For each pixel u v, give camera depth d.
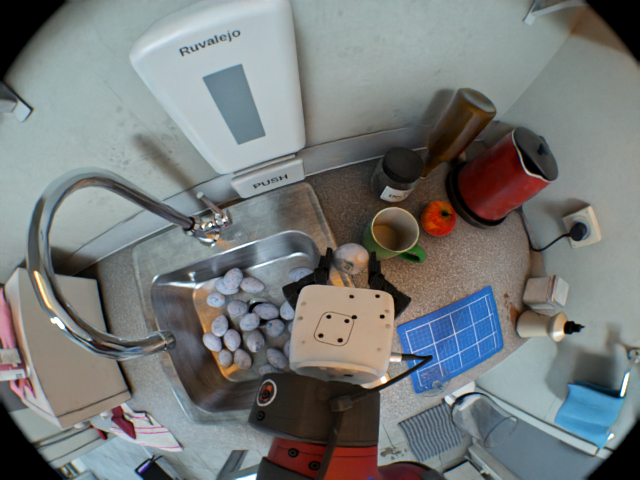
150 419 0.303
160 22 0.059
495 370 0.706
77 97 0.087
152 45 0.060
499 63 0.209
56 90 0.058
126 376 0.334
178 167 0.289
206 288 0.563
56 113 0.079
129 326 0.370
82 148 0.147
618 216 0.169
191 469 0.840
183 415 0.321
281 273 0.576
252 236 0.422
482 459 0.710
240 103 0.138
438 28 0.153
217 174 0.352
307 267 0.581
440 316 0.386
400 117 0.351
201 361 0.454
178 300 0.487
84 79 0.076
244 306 0.519
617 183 0.153
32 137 0.070
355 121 0.335
